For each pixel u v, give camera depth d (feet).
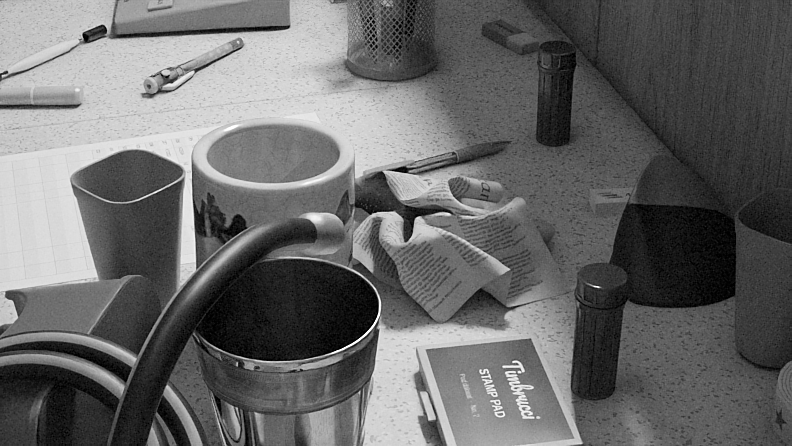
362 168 3.608
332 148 2.869
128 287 2.724
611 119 3.849
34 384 2.450
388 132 3.786
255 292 2.260
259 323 2.284
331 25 4.453
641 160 3.637
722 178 3.396
